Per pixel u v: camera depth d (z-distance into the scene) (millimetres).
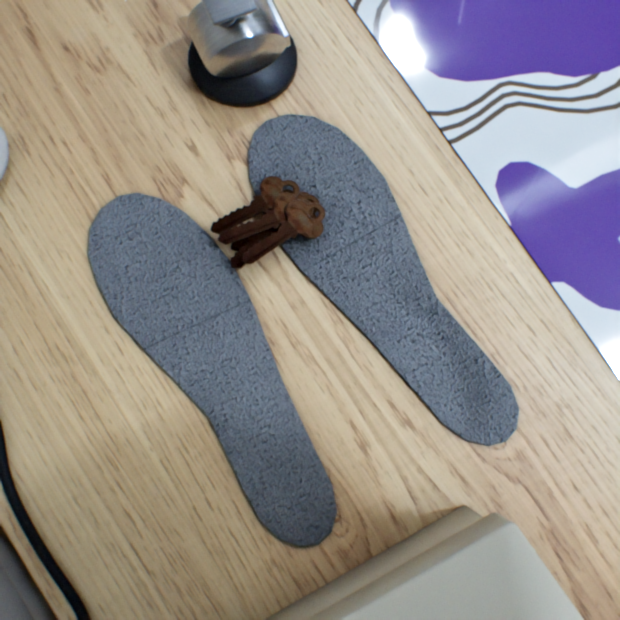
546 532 453
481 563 342
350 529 453
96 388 463
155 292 467
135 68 489
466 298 471
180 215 473
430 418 461
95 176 480
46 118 485
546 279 472
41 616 480
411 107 486
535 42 490
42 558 445
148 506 454
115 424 460
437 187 479
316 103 486
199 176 480
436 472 457
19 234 475
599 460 458
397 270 469
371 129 484
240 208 463
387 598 340
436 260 474
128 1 495
